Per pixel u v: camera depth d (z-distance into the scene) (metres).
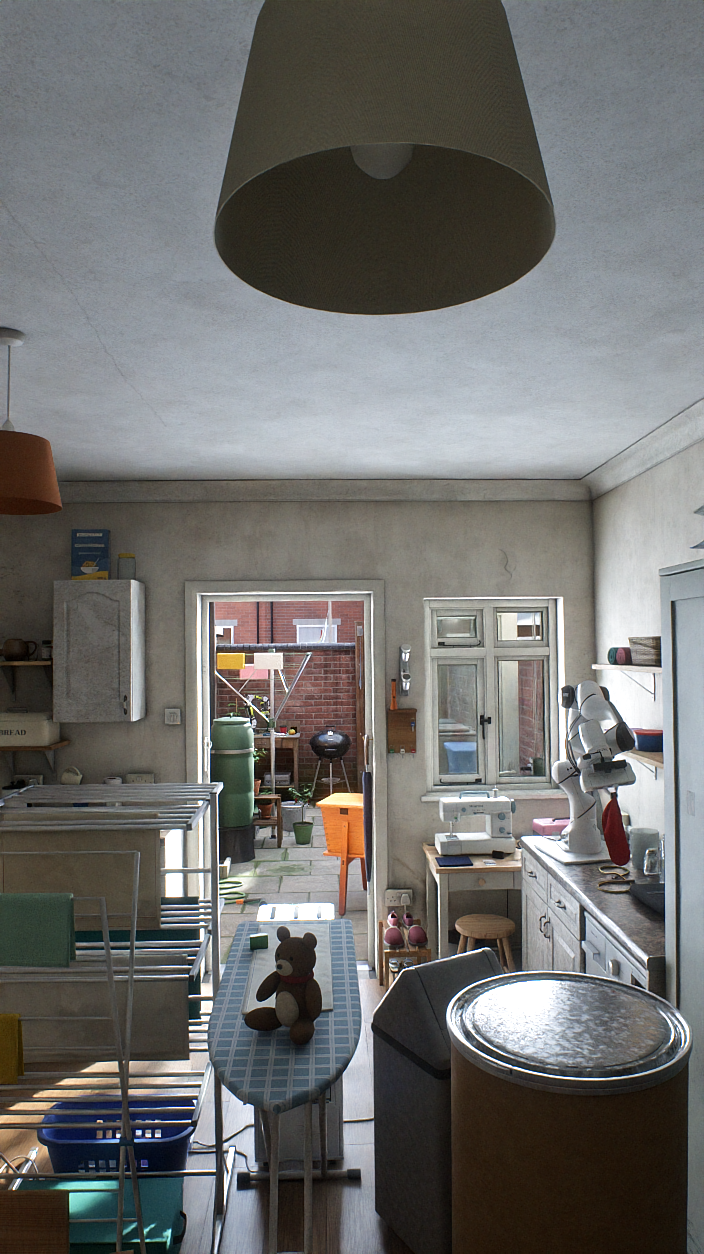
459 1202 1.837
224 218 0.711
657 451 3.561
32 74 1.233
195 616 4.373
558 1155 1.648
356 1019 1.942
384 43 0.576
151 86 1.272
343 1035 1.860
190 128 1.383
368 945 4.522
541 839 3.718
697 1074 2.057
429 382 2.770
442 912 3.848
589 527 4.493
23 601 4.345
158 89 1.279
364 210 0.837
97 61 1.211
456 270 0.825
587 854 3.382
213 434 3.406
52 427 3.252
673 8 1.112
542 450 3.748
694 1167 2.063
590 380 2.757
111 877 2.263
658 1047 1.766
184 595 4.384
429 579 4.445
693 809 2.094
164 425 3.256
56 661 4.028
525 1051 1.763
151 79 1.255
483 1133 1.751
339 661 9.636
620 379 2.747
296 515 4.424
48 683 4.337
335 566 4.425
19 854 2.050
